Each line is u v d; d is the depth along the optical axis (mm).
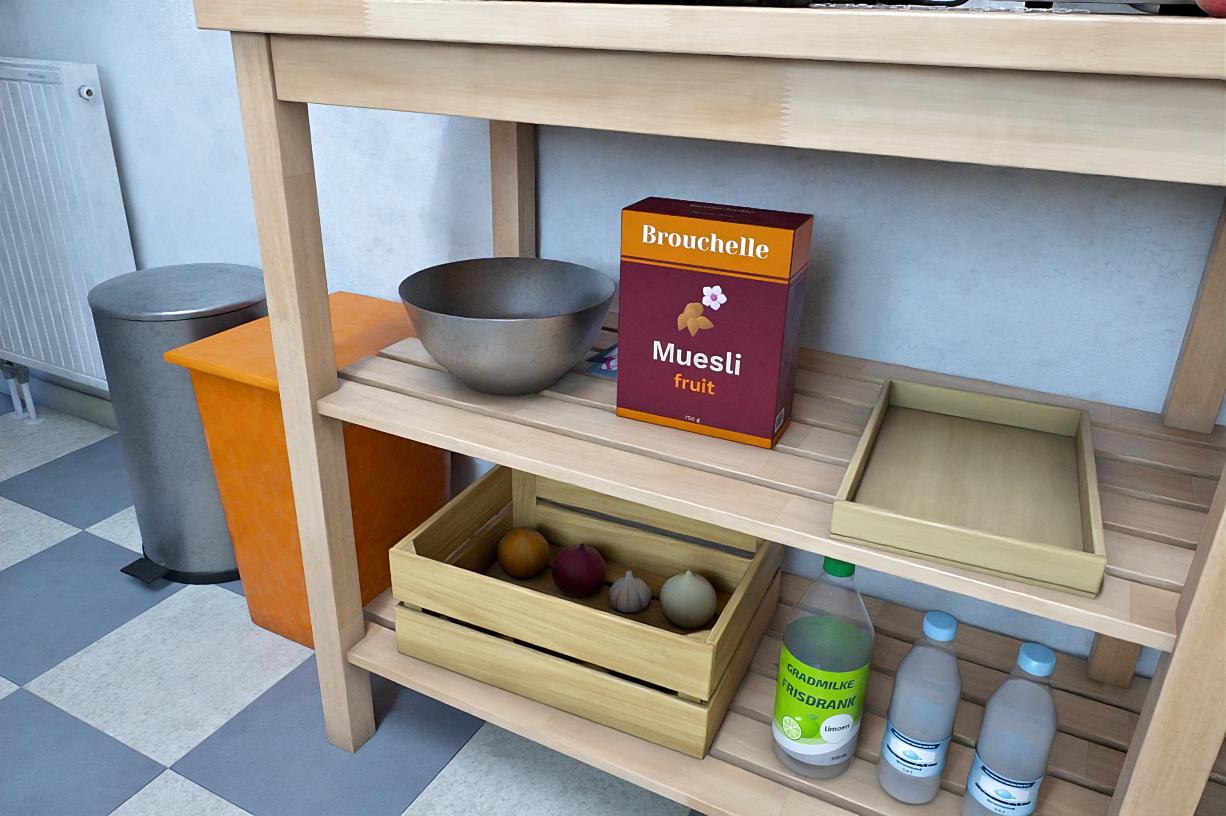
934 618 872
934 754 902
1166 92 533
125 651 1363
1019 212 1025
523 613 1012
